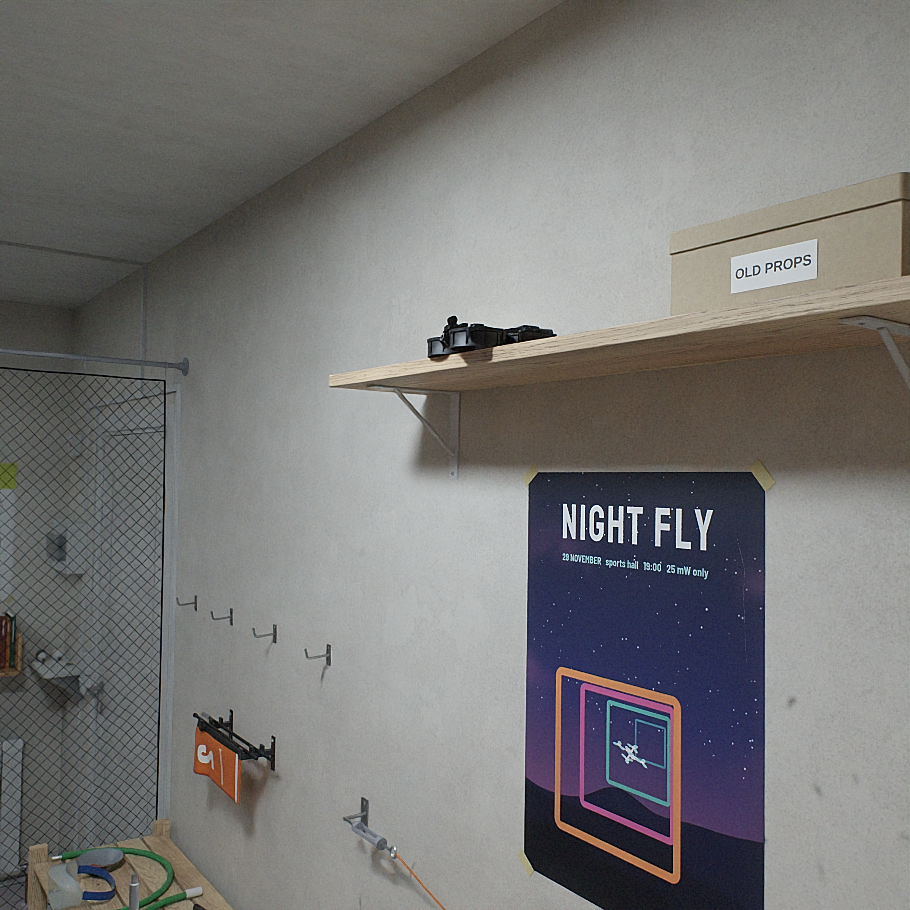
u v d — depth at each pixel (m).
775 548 0.996
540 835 1.306
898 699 0.878
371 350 1.762
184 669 2.625
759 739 1.005
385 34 1.431
